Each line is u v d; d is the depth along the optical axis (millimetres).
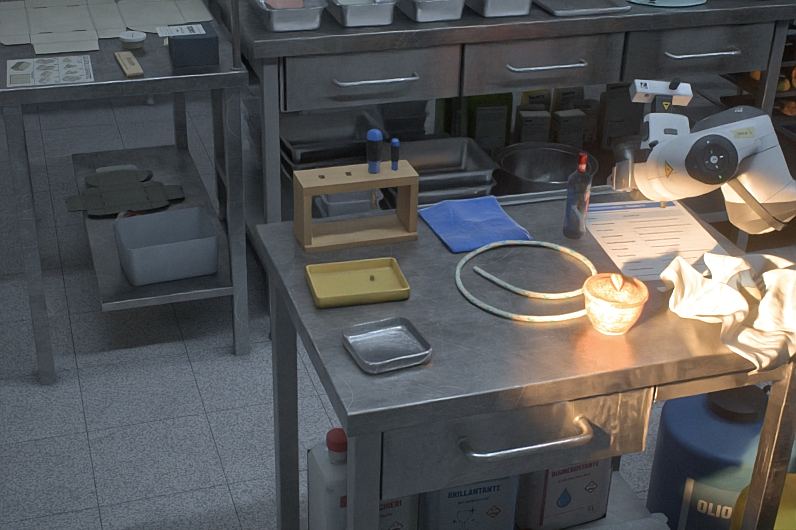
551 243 2044
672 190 1658
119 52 2958
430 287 1894
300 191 1957
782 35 3426
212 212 3591
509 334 1772
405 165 2025
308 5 3124
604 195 2227
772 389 1906
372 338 1746
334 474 2145
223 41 3096
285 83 3013
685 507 2447
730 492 2379
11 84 2762
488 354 1721
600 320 1759
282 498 2309
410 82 3109
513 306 1847
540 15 3180
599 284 1768
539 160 3774
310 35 2964
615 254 2013
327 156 3551
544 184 3514
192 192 3714
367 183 1966
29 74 2827
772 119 3765
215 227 3233
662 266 1979
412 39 3040
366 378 1657
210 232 3286
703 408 2460
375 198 2019
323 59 3002
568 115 3906
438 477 1728
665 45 3302
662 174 1653
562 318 1808
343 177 1973
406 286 1858
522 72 3149
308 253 1986
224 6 3256
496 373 1677
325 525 2188
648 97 1761
